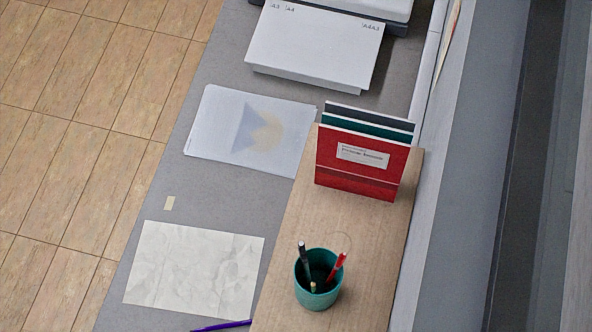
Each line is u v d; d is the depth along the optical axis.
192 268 1.746
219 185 1.850
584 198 0.284
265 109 1.952
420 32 2.083
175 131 1.920
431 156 1.193
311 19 2.029
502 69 0.997
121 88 3.046
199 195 1.836
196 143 1.901
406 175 1.356
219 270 1.745
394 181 1.256
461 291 0.851
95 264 2.689
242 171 1.869
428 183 1.116
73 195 2.817
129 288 1.721
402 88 1.994
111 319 1.687
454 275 0.859
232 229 1.795
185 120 1.936
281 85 1.992
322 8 2.050
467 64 1.000
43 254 2.704
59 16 3.215
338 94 1.982
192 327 1.681
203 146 1.897
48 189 2.827
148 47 3.145
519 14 1.041
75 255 2.704
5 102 3.006
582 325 0.250
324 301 1.183
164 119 2.980
